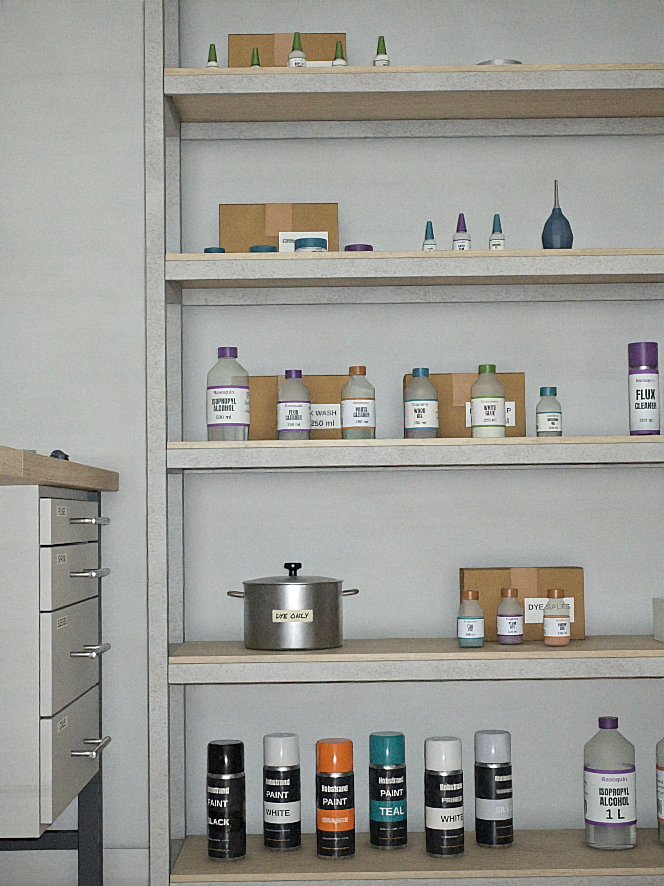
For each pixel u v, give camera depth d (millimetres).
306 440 2417
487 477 2732
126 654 2709
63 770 2260
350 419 2510
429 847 2479
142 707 2704
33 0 2776
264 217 2650
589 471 2733
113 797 2694
